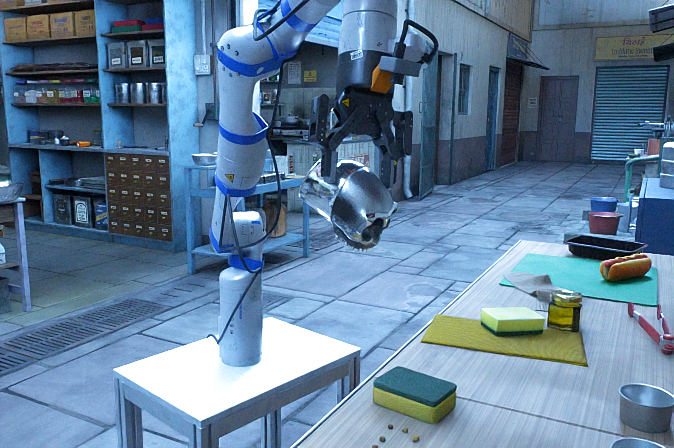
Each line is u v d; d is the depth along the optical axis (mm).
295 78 8190
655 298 1240
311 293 3948
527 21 14209
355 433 717
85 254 4938
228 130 1053
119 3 5184
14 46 5777
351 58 728
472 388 836
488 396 813
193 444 1085
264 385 1195
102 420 2301
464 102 10640
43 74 5622
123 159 5096
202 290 3977
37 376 2675
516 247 1719
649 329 1025
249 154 1082
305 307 3648
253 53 944
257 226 1243
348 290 4013
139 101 5053
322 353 1356
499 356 947
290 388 1226
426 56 730
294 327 1518
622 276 1353
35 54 5954
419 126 7962
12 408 2389
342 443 695
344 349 1379
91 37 5136
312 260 4818
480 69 10954
